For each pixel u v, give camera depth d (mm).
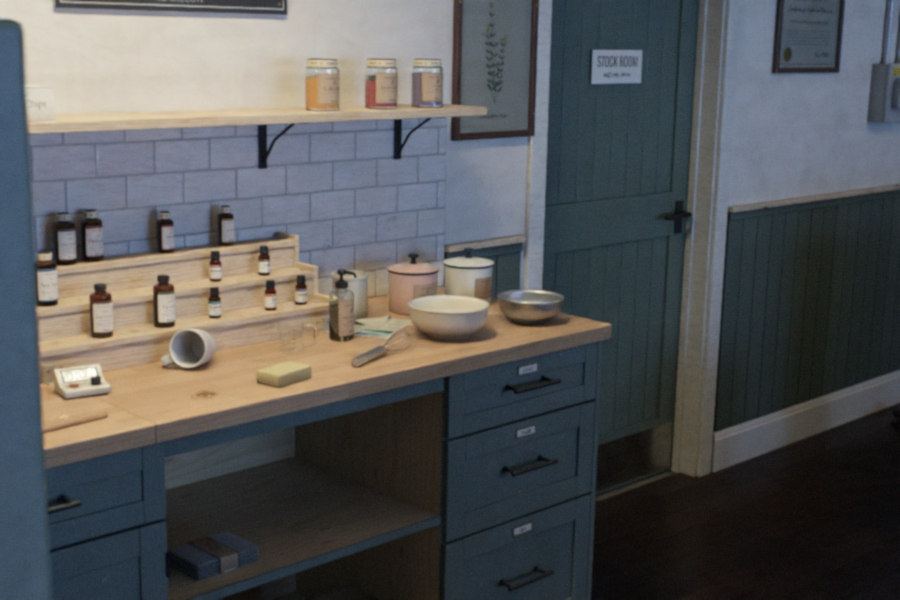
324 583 3366
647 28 4333
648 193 4488
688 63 4509
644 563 3991
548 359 3132
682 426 4800
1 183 287
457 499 2987
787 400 5153
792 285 5033
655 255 4576
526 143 3855
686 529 4275
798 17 4753
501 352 2980
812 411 5293
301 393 2584
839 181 5173
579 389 3236
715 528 4289
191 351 2810
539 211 3919
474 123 3678
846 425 5472
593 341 3212
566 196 4187
